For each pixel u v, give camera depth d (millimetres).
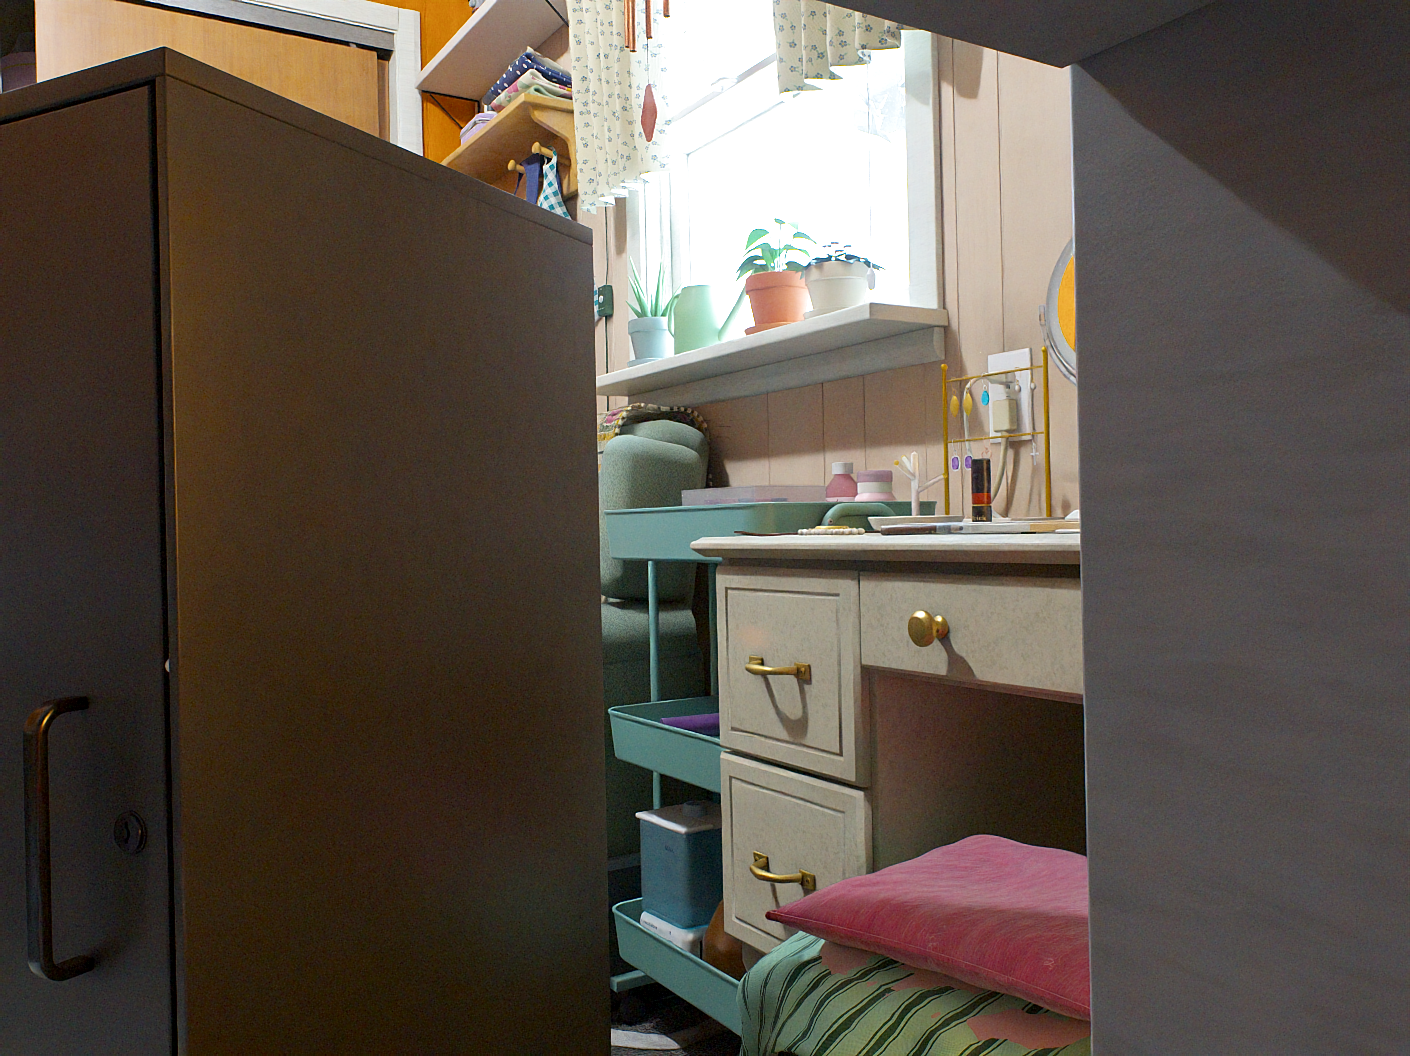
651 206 2282
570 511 879
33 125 602
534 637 832
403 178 714
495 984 782
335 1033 648
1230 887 113
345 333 666
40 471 602
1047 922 763
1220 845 114
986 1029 722
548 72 2412
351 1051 658
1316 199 104
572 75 2275
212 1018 572
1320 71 104
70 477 592
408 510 712
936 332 1569
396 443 703
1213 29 113
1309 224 105
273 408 616
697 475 1925
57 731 598
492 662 786
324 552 647
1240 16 110
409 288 717
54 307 596
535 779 830
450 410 751
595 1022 897
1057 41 119
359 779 669
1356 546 102
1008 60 1470
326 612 648
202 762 570
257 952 599
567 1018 861
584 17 2223
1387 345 99
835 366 1750
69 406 592
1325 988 105
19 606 611
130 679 574
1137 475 121
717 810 1745
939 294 1573
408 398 714
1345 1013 104
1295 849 107
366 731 675
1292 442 107
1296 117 106
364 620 675
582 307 901
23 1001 613
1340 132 102
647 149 2078
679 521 1548
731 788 1260
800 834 1151
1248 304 110
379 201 694
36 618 605
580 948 880
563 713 865
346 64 2889
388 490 696
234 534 591
